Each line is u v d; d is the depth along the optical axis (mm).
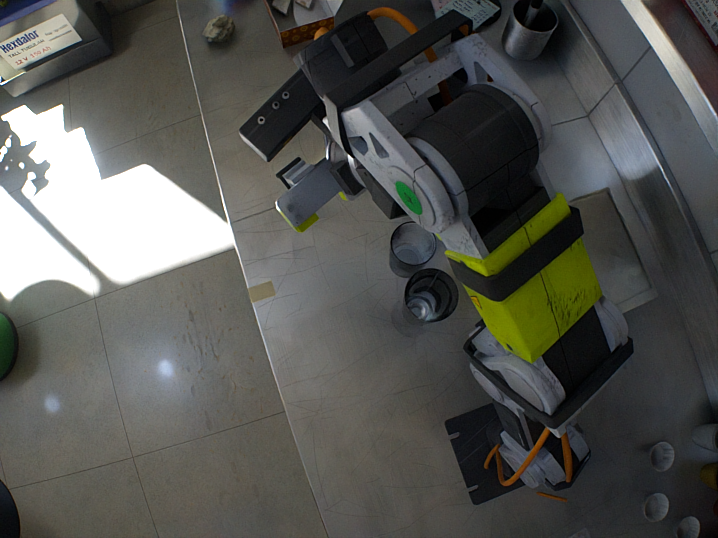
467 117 204
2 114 1714
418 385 621
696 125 509
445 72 229
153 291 1540
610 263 651
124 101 1713
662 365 626
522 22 707
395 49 226
